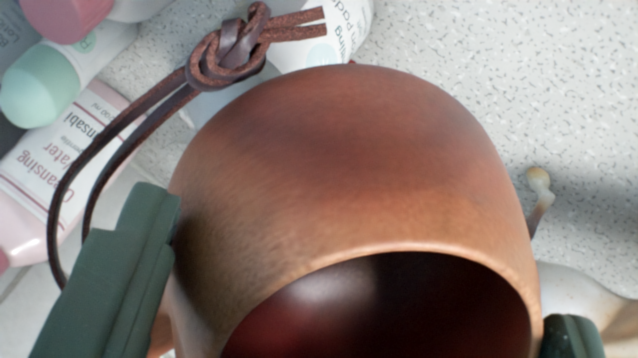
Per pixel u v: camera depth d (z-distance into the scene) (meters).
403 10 0.396
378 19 0.406
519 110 0.405
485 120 0.419
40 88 0.429
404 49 0.412
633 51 0.351
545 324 0.194
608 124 0.385
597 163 0.404
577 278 0.332
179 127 0.538
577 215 0.434
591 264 0.454
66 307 0.133
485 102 0.412
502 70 0.393
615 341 0.310
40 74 0.431
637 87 0.363
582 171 0.412
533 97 0.395
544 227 0.451
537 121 0.404
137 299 0.143
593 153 0.401
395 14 0.400
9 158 0.487
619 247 0.435
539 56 0.378
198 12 0.458
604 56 0.360
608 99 0.375
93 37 0.459
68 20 0.238
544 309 0.327
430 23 0.394
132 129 0.532
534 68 0.384
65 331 0.128
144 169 0.589
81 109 0.522
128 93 0.538
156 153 0.570
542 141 0.411
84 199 0.498
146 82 0.522
